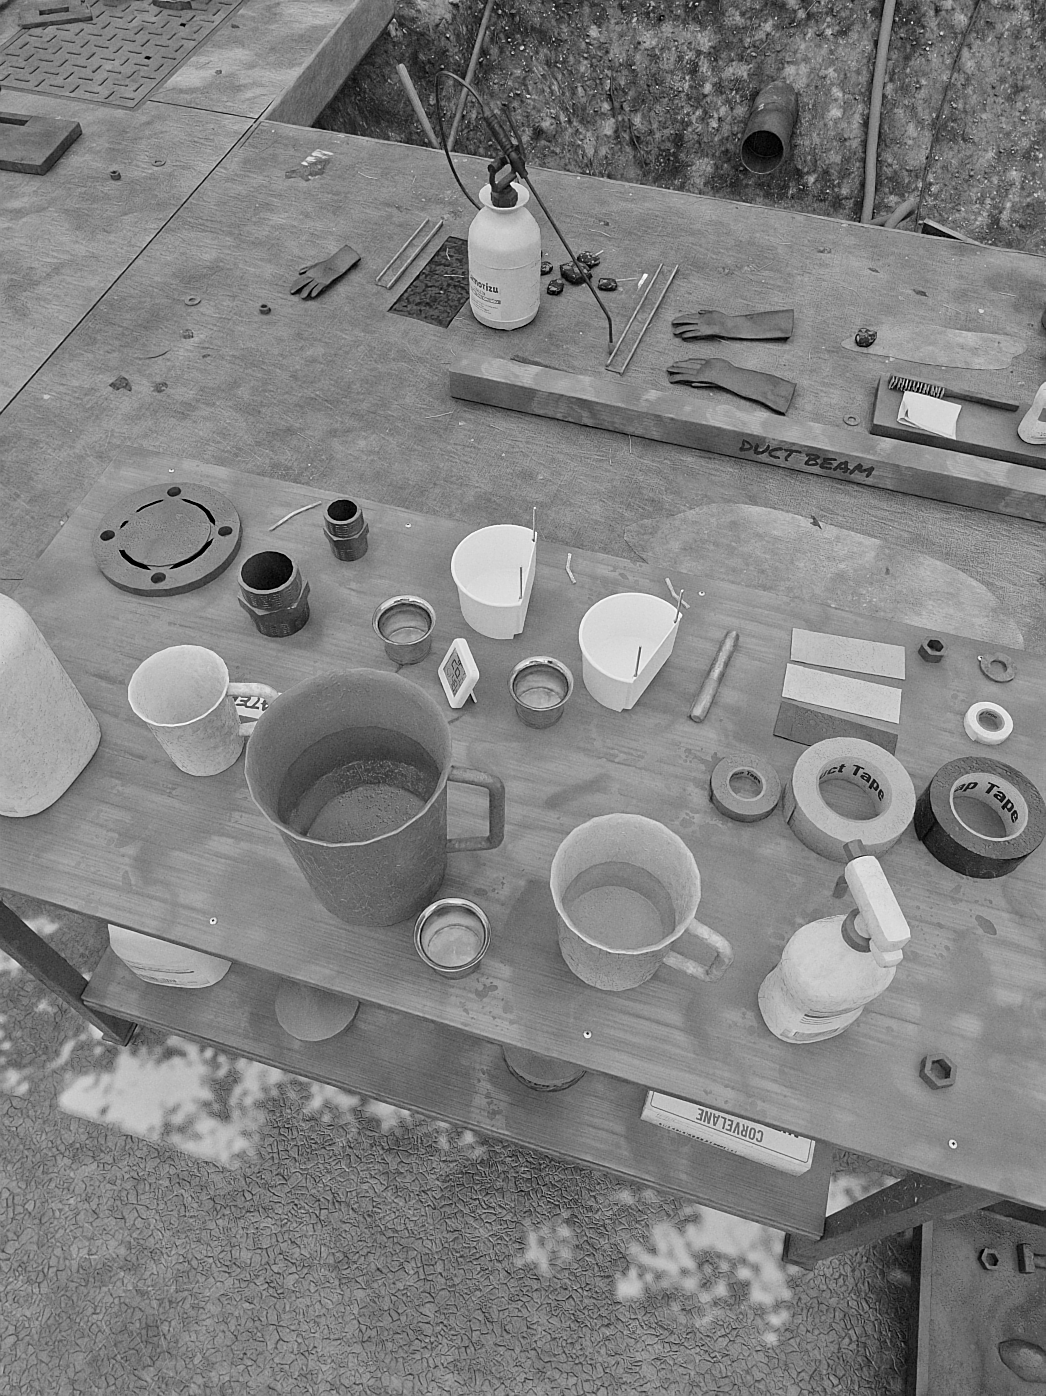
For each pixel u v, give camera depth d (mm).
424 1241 1611
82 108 3544
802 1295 1577
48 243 3095
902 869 1090
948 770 1102
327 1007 1512
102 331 2863
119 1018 1732
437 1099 1503
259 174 3324
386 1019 1568
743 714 1198
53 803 1120
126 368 2776
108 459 2579
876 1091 963
